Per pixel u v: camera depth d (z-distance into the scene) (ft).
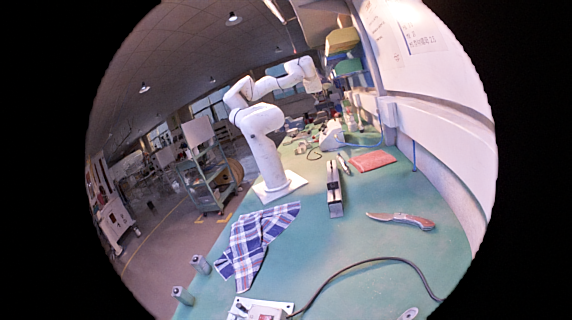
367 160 2.277
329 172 2.100
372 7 1.214
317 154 3.146
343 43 2.313
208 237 6.128
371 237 1.181
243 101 2.791
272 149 2.190
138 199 15.604
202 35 8.259
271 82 2.796
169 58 8.827
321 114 5.401
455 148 0.719
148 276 4.075
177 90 17.778
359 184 1.888
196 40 8.530
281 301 0.906
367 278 0.879
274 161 2.220
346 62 2.720
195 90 22.614
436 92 0.919
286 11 8.908
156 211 10.274
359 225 1.345
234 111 2.501
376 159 2.190
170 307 2.800
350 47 2.718
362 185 1.850
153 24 3.762
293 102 26.479
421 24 0.632
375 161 2.145
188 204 9.763
